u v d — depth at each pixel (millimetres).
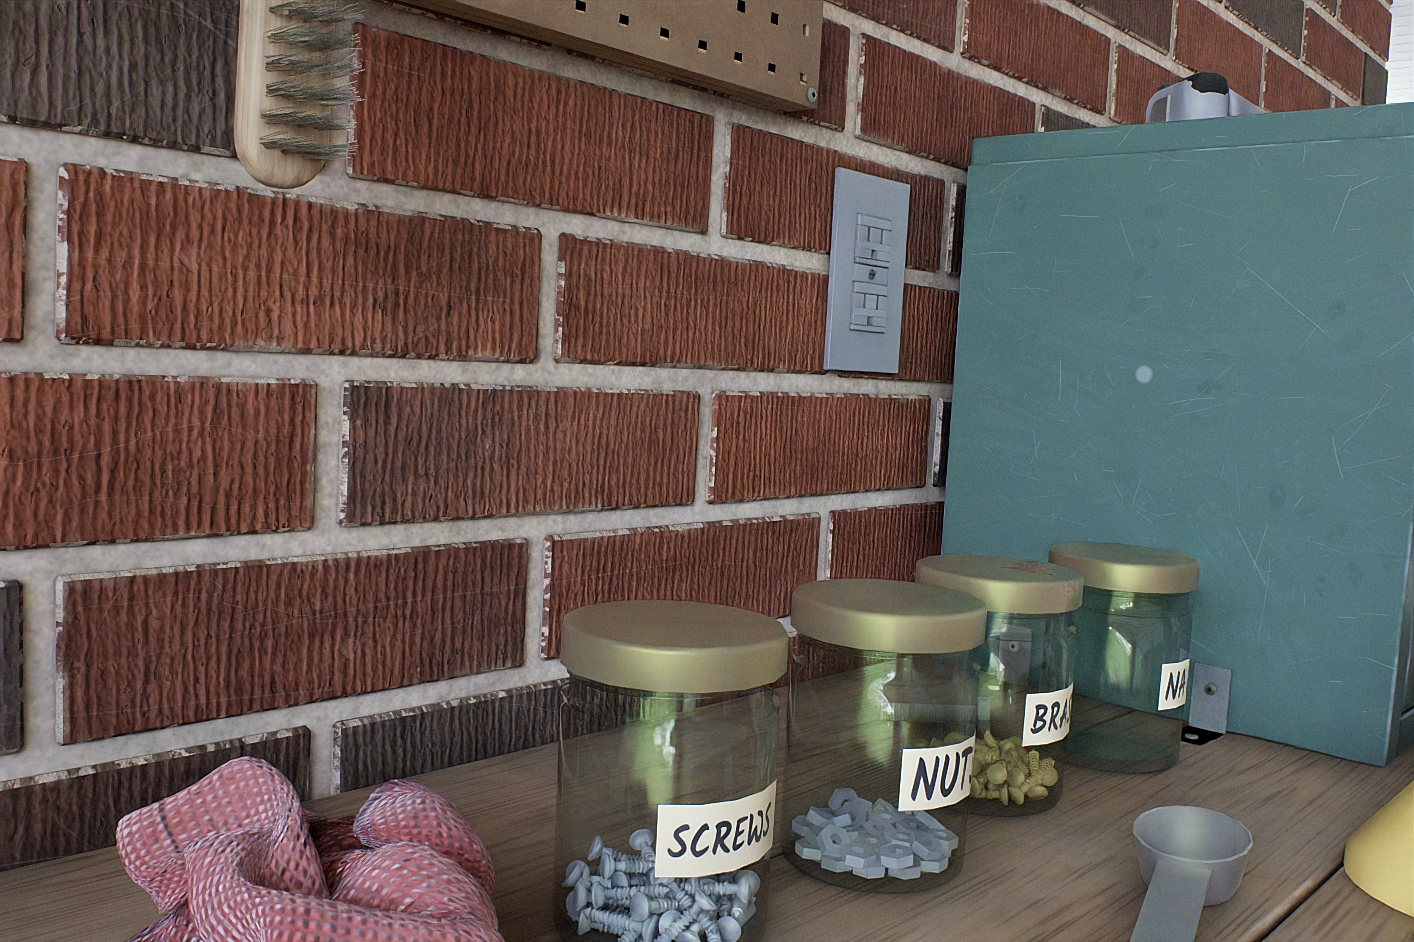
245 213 443
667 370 615
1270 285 629
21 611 401
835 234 692
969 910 418
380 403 493
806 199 676
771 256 664
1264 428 633
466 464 527
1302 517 621
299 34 367
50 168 396
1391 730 597
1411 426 584
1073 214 704
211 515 446
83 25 395
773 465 677
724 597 658
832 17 681
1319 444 614
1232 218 641
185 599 442
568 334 562
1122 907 425
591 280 568
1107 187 689
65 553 412
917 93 742
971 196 750
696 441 630
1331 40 1291
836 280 695
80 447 410
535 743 571
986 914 415
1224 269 645
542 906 403
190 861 297
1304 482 620
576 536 578
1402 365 586
